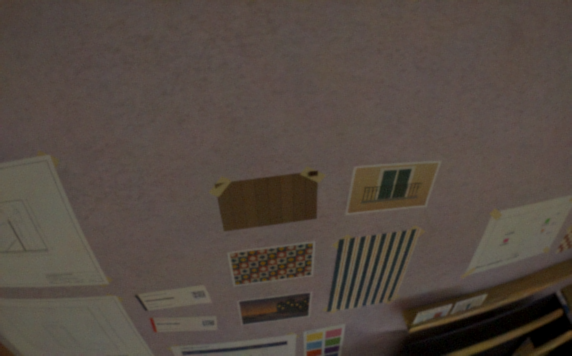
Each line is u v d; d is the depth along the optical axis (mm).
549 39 485
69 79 430
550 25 468
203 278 709
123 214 582
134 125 490
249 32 438
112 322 768
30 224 561
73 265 639
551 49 497
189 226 619
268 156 556
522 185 693
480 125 578
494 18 458
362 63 485
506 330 1069
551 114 586
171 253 654
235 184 578
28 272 634
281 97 500
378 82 506
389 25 455
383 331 970
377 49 474
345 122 539
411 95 526
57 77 424
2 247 584
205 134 517
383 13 443
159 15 405
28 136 465
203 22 421
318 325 886
